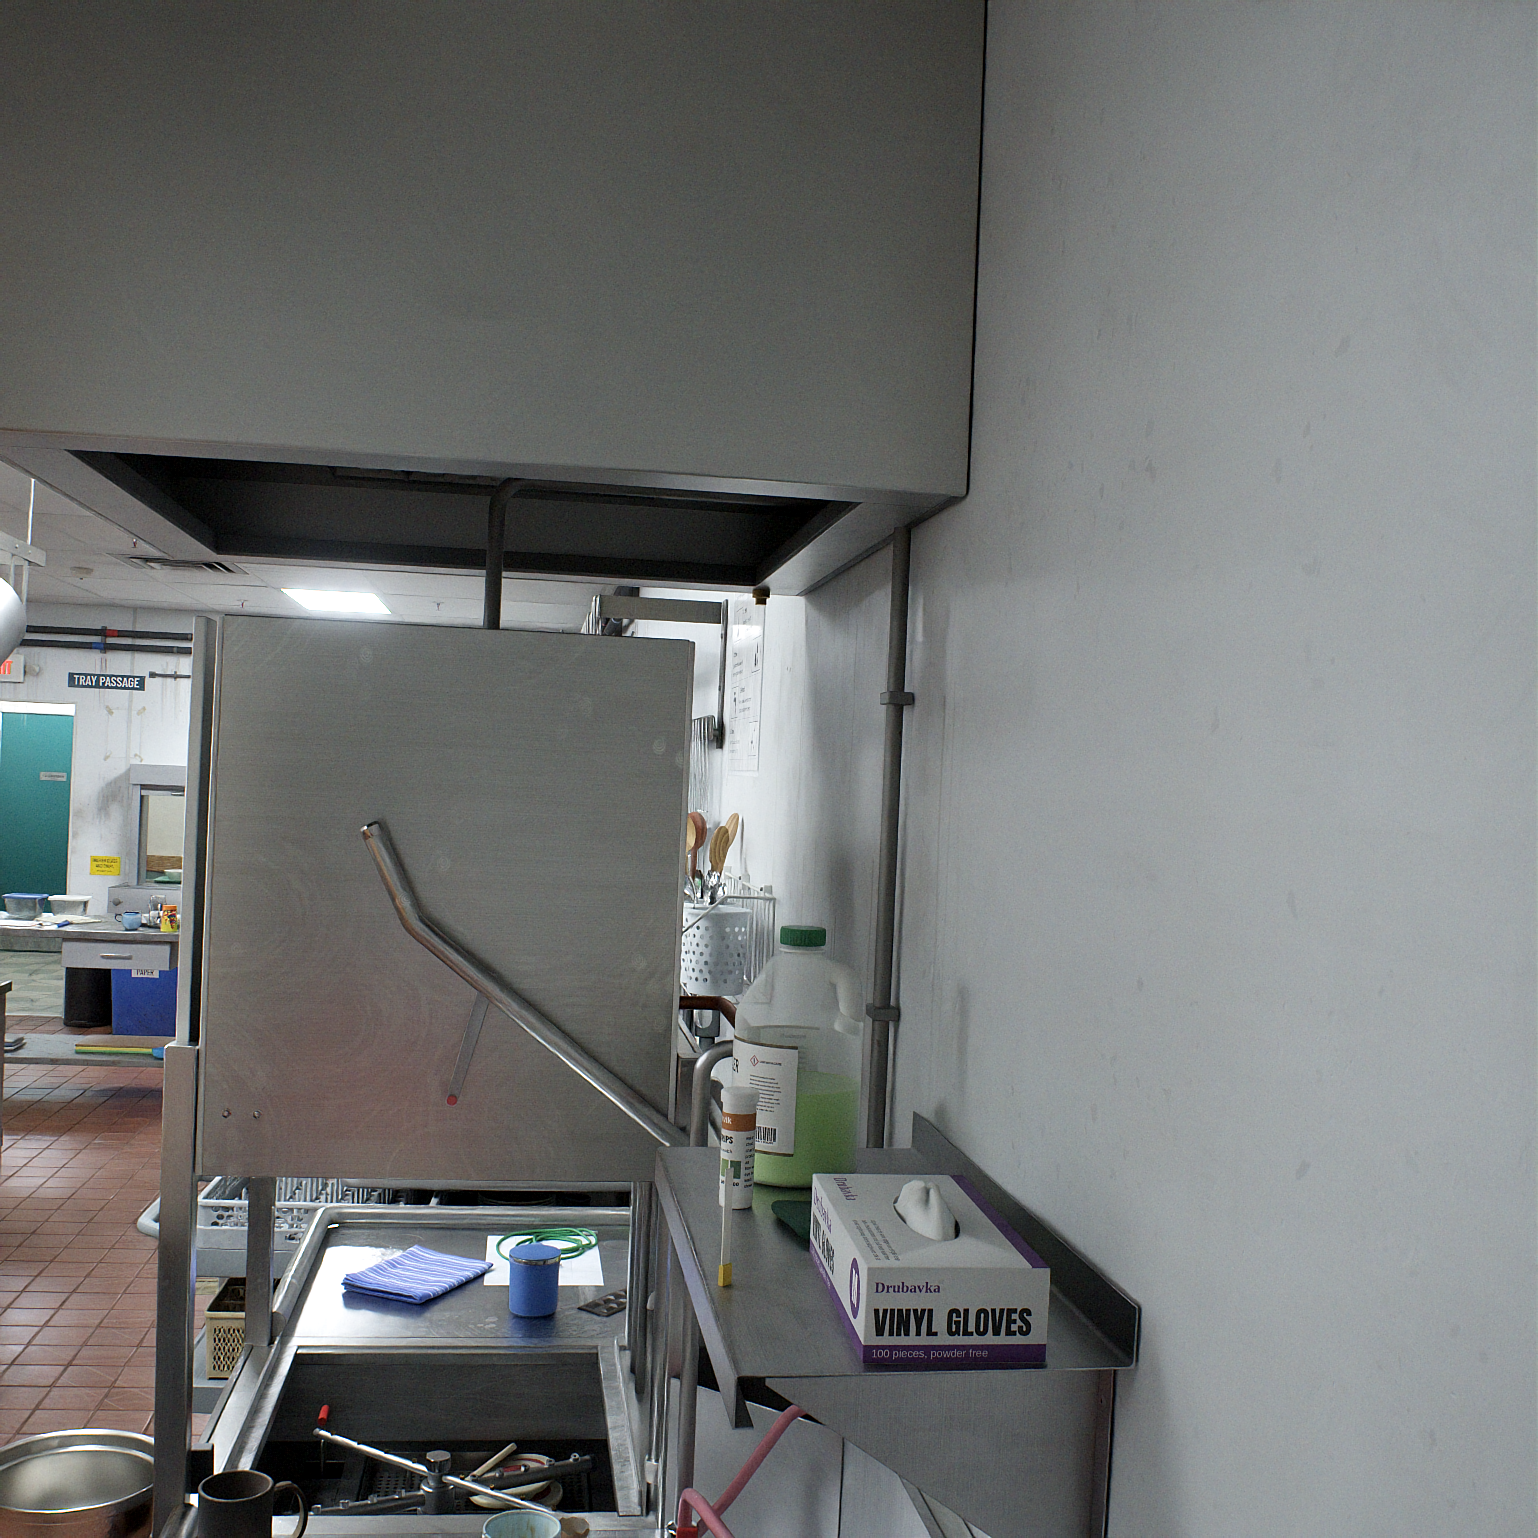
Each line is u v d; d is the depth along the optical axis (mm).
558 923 1860
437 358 1477
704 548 2459
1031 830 1323
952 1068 1528
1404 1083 745
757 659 2961
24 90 1418
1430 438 746
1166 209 1084
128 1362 4532
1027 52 1422
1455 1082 703
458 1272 2776
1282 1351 848
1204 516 1003
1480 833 694
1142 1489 1024
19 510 6245
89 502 1831
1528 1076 651
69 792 13516
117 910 9807
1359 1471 763
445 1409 2463
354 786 1823
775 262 1526
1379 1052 769
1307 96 881
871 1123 1752
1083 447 1235
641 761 1874
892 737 1751
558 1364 2490
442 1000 1839
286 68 1454
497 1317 2586
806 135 1531
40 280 1421
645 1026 1876
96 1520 3257
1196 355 1025
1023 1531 1091
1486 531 699
